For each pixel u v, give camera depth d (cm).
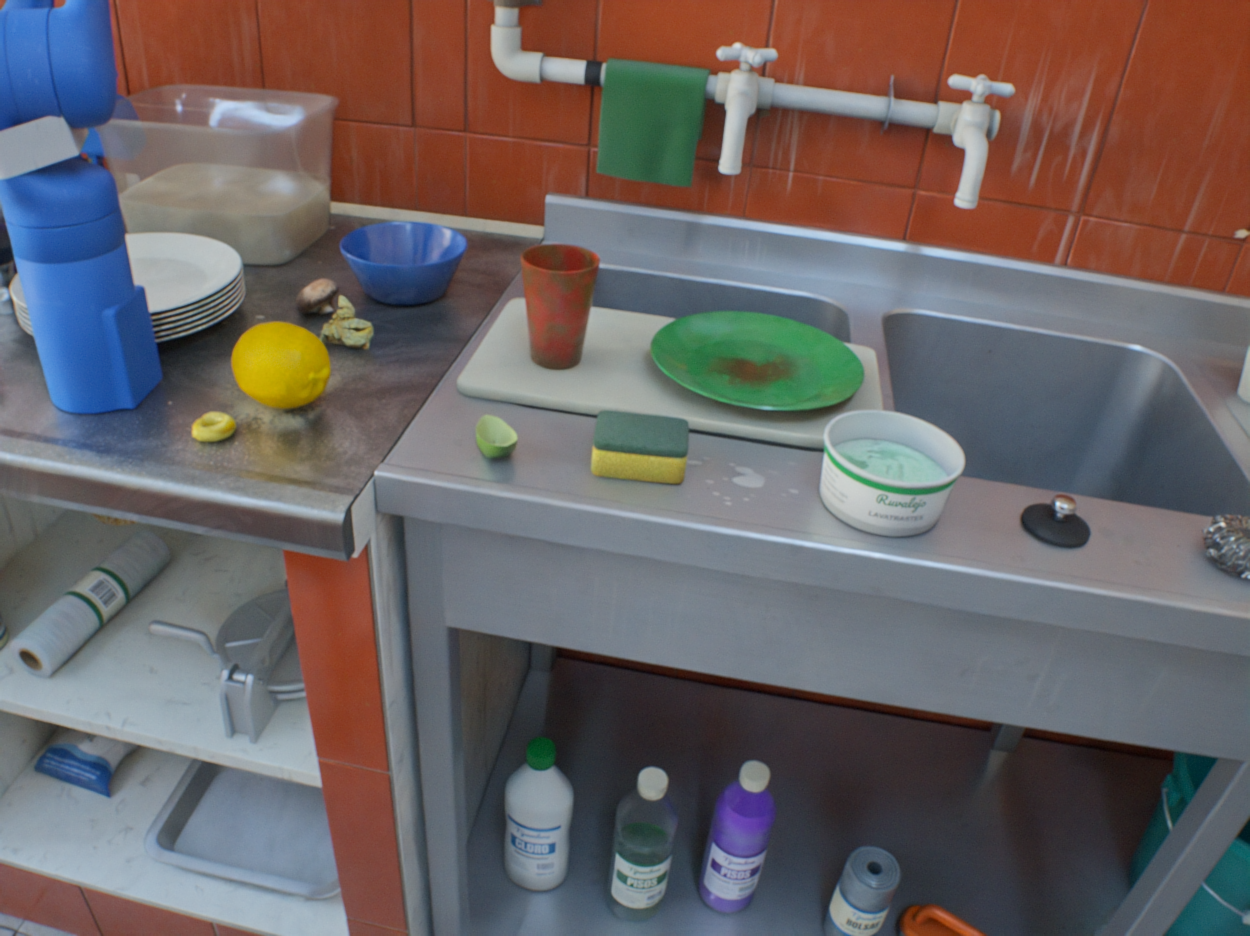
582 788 143.8
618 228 123.7
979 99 100.5
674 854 135.2
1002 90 99.1
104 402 83.6
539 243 125.7
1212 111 104.4
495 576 85.9
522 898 127.8
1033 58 105.3
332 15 116.9
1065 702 82.0
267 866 130.5
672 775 147.0
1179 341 115.8
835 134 114.3
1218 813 85.9
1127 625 73.3
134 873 127.6
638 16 111.0
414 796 107.8
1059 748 156.0
